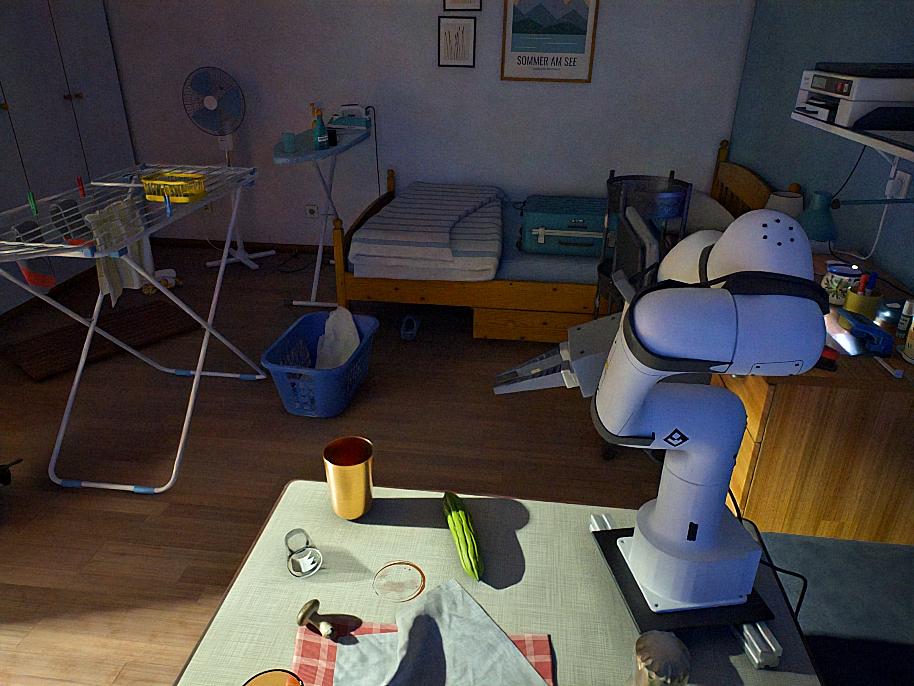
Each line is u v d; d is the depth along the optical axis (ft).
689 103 12.691
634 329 1.965
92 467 7.683
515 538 3.249
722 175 12.621
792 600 4.208
